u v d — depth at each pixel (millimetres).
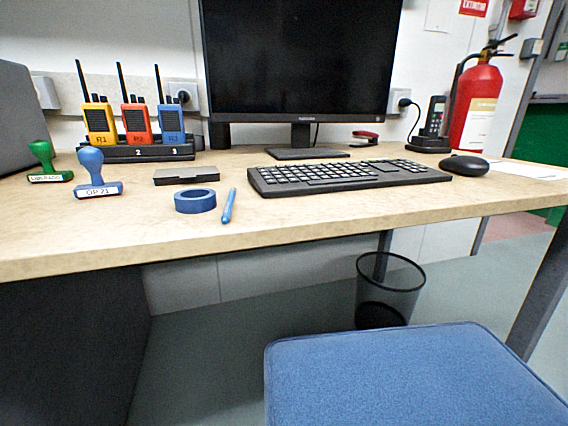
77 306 537
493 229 2002
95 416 564
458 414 363
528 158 2308
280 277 1251
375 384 391
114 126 602
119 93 789
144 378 859
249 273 1189
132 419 746
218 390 826
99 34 737
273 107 681
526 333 696
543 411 363
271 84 659
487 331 511
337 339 473
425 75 1086
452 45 1073
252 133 963
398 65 1035
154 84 807
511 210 402
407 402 372
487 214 388
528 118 2279
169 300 1117
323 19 639
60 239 253
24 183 434
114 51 760
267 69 643
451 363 434
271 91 665
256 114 675
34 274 231
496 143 1350
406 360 432
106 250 242
